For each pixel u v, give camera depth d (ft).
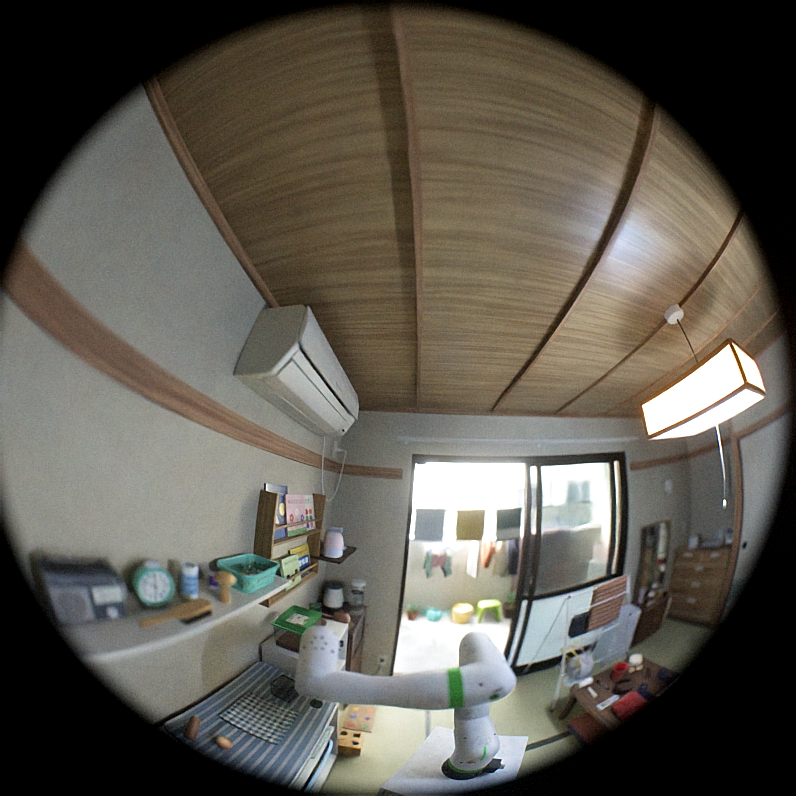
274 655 1.691
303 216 1.641
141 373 1.066
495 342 3.156
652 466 4.157
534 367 3.600
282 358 2.145
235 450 2.219
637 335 2.216
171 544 1.193
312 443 4.238
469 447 5.456
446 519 14.391
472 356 3.570
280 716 0.637
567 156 0.751
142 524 0.971
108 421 0.825
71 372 0.520
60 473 0.388
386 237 1.862
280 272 2.276
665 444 4.314
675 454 4.051
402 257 2.066
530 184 1.113
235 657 1.283
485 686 0.689
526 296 2.263
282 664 1.621
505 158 0.975
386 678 0.944
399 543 4.742
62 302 0.343
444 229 1.713
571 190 1.010
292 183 1.315
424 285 2.385
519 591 3.943
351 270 2.264
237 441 2.258
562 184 0.998
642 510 3.791
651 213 0.732
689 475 3.531
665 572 2.486
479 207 1.444
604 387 3.804
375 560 4.624
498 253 1.840
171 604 0.794
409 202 1.505
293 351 2.219
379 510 5.106
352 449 5.773
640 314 1.866
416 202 1.447
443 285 2.349
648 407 1.759
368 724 1.425
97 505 0.627
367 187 1.394
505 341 3.097
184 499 1.458
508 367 3.724
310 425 3.748
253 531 2.374
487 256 1.901
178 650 0.682
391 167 1.216
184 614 0.707
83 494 0.535
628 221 0.967
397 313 2.859
